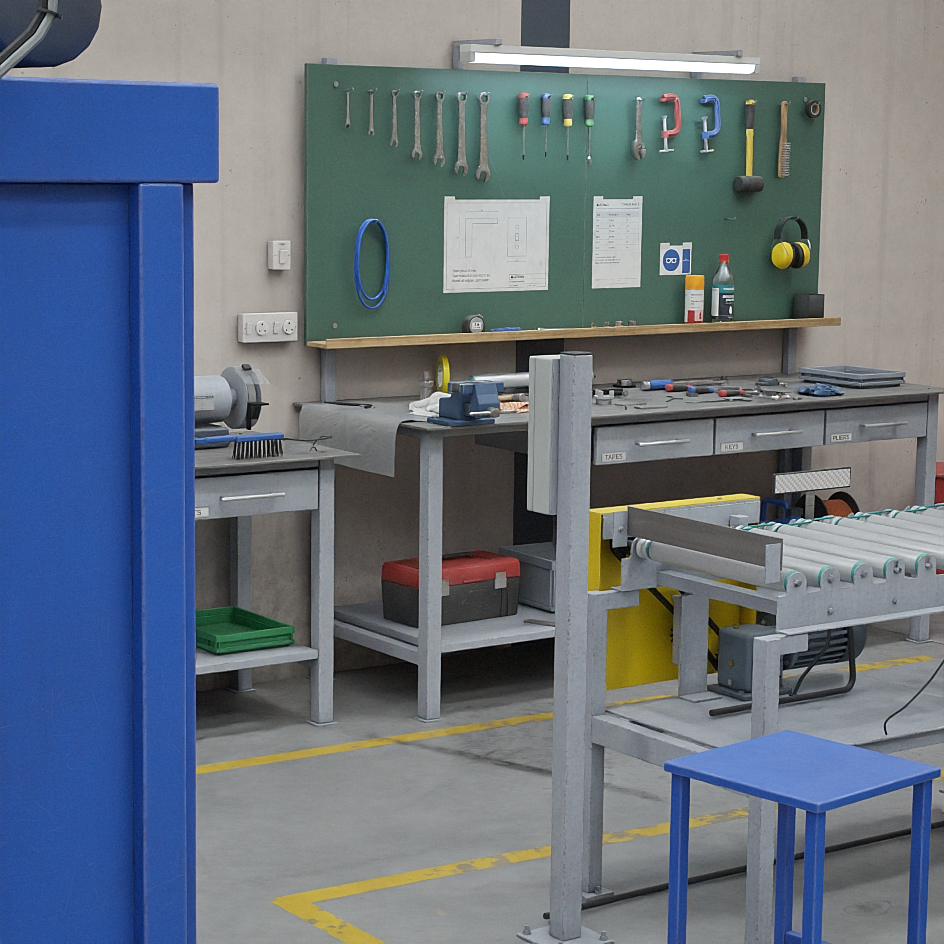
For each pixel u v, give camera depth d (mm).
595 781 5075
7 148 2593
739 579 4765
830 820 5728
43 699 2737
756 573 4711
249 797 5859
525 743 6429
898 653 7662
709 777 3853
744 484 8204
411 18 7137
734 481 8174
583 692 4744
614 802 5858
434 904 5048
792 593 4644
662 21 7721
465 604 6963
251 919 4934
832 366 7990
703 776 3862
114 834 2817
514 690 7059
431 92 7148
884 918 4999
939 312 8677
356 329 7095
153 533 2762
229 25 6770
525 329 7477
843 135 8273
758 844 4619
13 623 2702
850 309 8403
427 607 6603
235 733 6496
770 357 8201
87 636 2761
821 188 8167
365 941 4805
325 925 4901
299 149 6961
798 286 8161
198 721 6626
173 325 2743
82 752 2777
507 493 7587
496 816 5720
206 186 6792
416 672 7284
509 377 7340
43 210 2660
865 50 8284
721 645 5251
